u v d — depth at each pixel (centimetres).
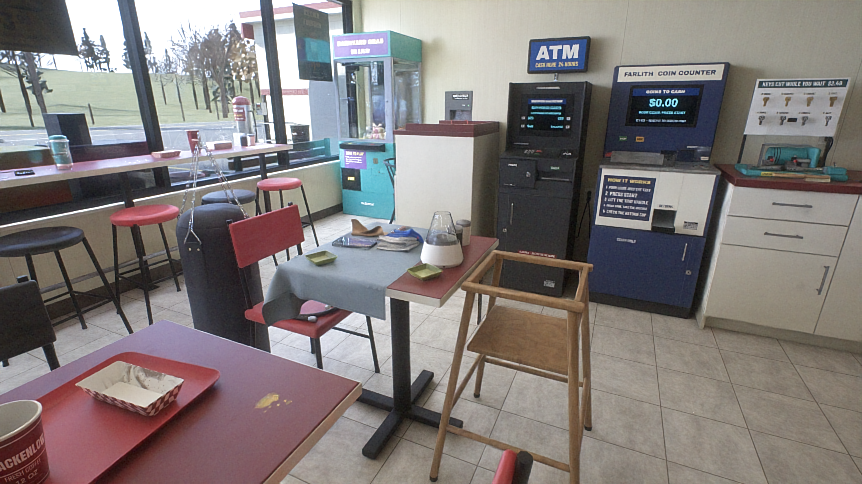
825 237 205.2
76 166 238.3
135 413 72.6
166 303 273.7
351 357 215.7
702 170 226.4
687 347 224.9
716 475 147.5
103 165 242.2
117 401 72.0
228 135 1697.3
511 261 287.4
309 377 82.7
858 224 198.5
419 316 257.3
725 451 157.7
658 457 155.0
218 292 172.4
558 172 262.4
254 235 170.5
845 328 212.3
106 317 255.8
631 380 198.0
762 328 235.0
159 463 62.9
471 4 437.6
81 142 280.2
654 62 265.4
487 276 316.9
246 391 78.7
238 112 1175.9
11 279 233.5
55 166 238.2
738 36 244.6
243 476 60.7
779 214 210.3
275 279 138.8
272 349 222.7
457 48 456.7
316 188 460.8
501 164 269.6
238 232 163.5
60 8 243.7
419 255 148.8
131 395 76.8
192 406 74.7
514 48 297.9
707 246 252.8
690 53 256.3
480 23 302.7
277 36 1240.8
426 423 168.8
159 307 268.3
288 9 1170.2
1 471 54.3
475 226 294.1
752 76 247.1
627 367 207.8
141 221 233.0
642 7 259.8
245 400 76.3
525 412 177.5
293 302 146.4
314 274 133.2
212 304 173.4
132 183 301.9
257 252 172.0
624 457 154.9
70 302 260.7
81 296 265.8
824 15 227.0
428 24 462.5
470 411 178.0
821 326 216.4
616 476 147.0
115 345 93.5
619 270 258.8
